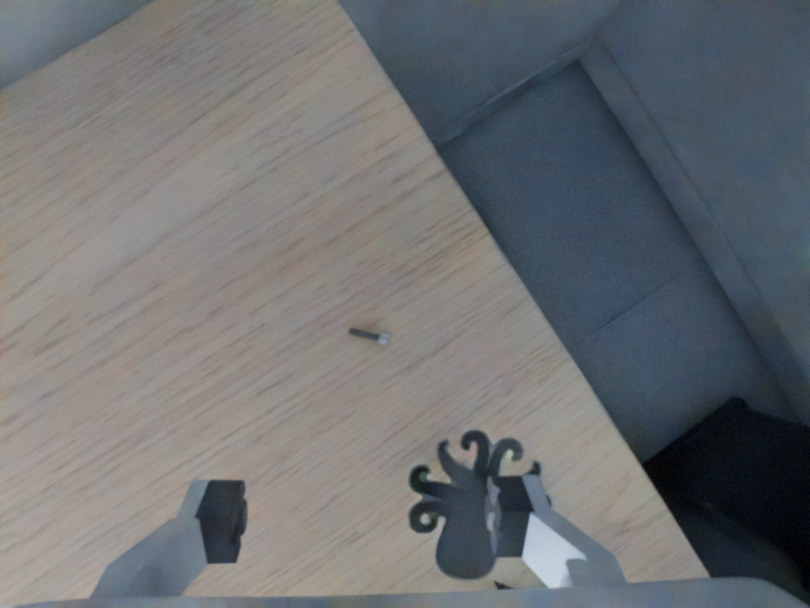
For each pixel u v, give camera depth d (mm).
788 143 728
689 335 1060
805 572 632
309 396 260
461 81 740
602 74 1002
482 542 265
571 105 1042
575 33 868
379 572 263
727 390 1066
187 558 138
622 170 1049
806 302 877
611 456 270
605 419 269
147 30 254
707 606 110
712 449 953
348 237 260
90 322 253
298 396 259
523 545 152
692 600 111
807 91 664
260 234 258
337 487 261
